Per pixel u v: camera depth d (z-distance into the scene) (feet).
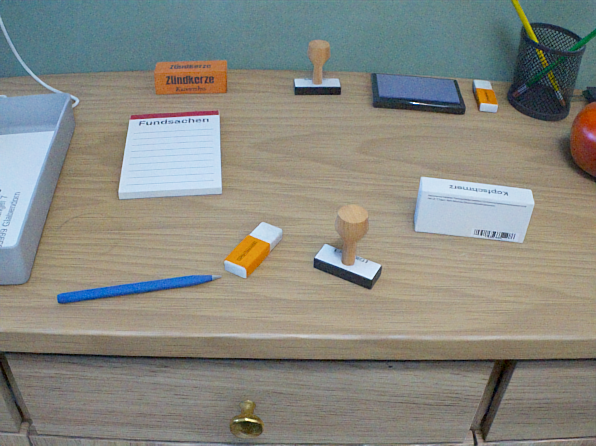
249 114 2.632
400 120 2.633
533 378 2.092
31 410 2.208
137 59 2.863
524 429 2.290
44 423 2.259
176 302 1.948
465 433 2.296
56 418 2.236
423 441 2.323
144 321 1.896
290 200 2.270
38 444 2.353
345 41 2.816
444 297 1.985
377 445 2.343
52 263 2.046
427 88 2.730
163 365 2.034
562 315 1.945
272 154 2.448
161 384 2.098
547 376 2.087
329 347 1.903
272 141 2.505
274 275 2.030
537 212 2.271
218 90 2.732
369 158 2.447
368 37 2.801
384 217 2.223
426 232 2.178
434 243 2.144
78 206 2.233
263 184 2.326
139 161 2.357
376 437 2.300
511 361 2.089
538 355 1.937
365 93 2.769
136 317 1.905
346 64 2.893
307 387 2.106
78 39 2.782
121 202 2.249
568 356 1.943
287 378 2.075
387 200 2.284
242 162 2.411
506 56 2.841
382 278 2.032
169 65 2.708
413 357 1.935
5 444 2.362
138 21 2.736
